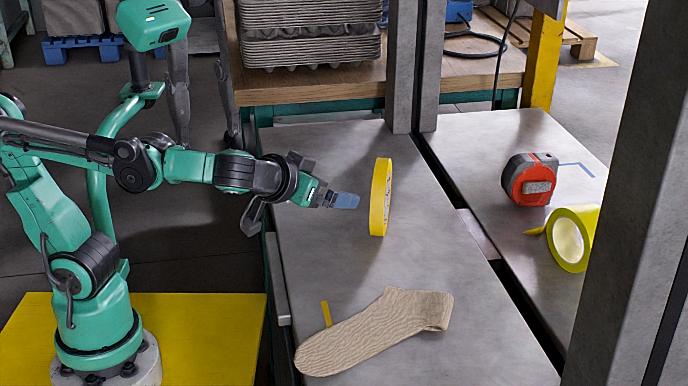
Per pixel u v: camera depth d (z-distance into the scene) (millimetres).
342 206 834
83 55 4119
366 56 1471
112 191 2715
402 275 937
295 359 794
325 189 1140
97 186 966
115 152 688
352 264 959
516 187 1059
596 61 4060
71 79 3774
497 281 927
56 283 809
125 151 681
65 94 3586
